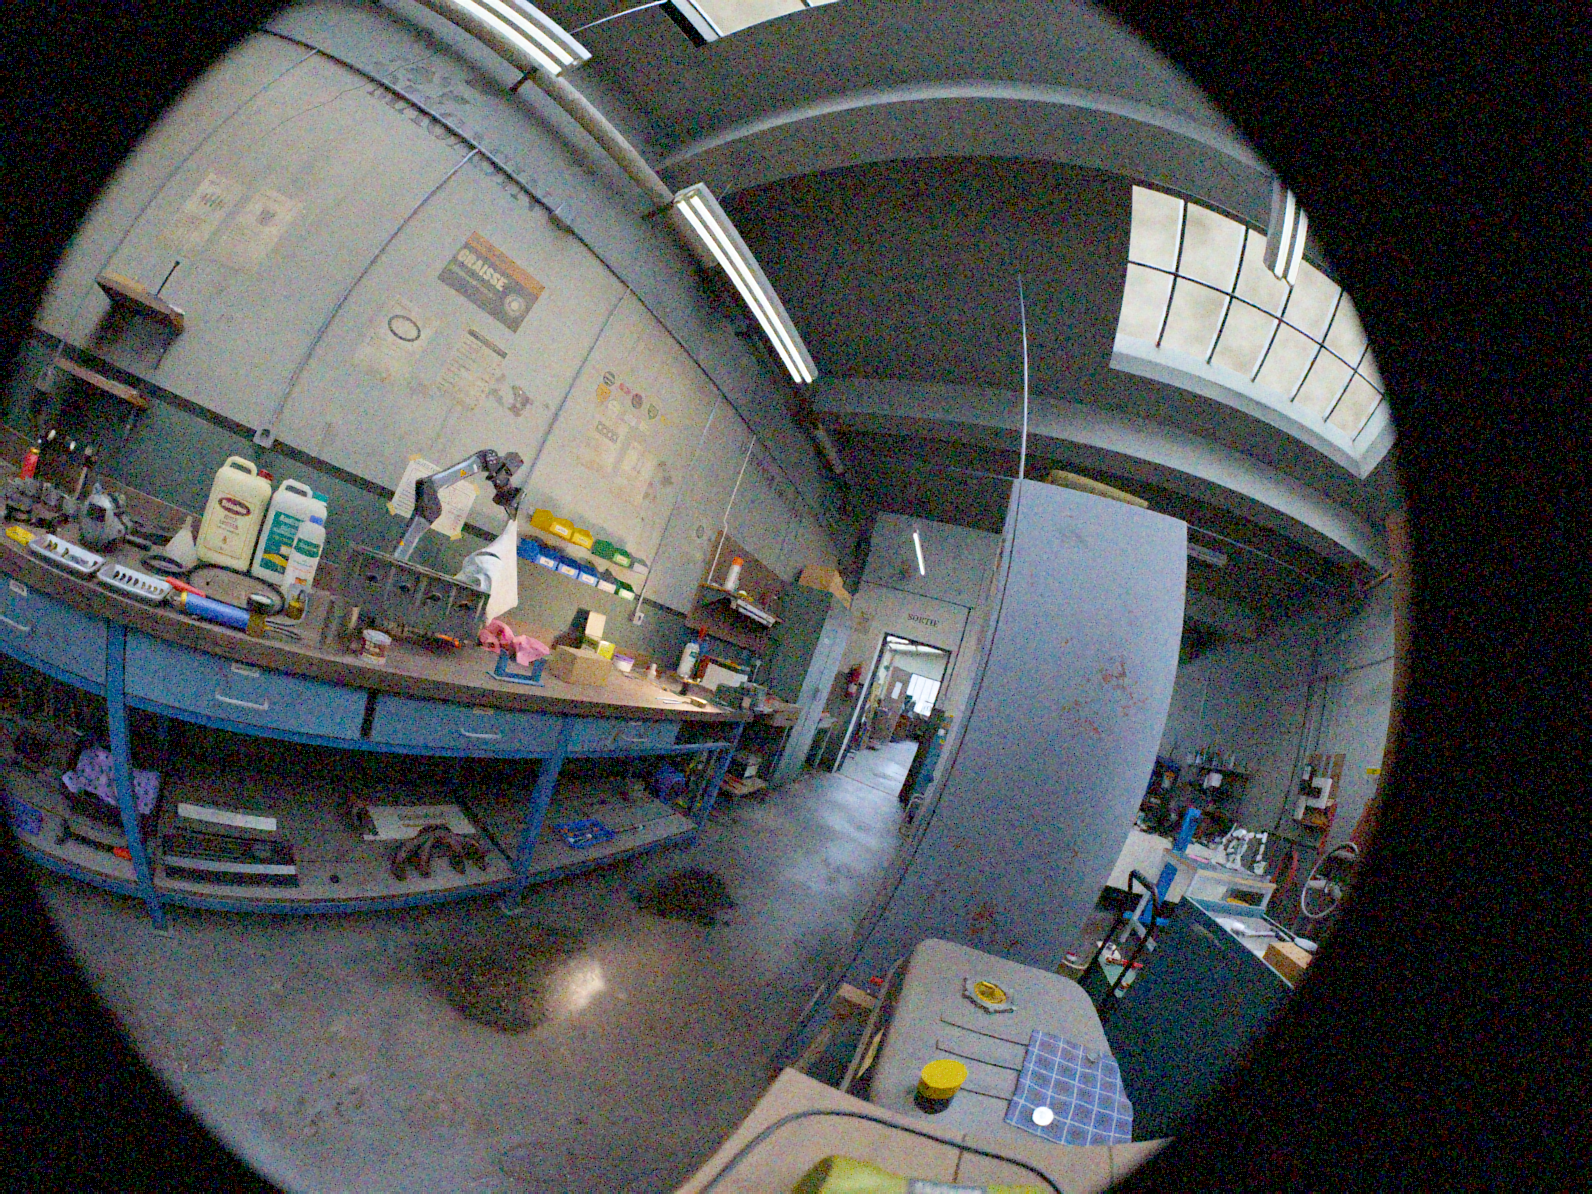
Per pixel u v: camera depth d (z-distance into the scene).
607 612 2.179
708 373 2.283
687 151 1.396
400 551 1.048
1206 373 1.162
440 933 0.923
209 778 0.682
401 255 0.930
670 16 0.654
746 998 1.084
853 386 3.234
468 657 1.160
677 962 1.213
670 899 1.628
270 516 0.800
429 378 1.196
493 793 1.674
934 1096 0.187
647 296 1.811
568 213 1.277
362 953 0.675
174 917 0.280
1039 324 1.763
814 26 0.594
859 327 2.638
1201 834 2.053
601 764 2.412
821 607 3.578
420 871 0.968
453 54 0.523
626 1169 0.334
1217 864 0.852
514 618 1.749
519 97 0.862
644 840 1.799
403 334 1.062
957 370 2.580
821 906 1.869
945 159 1.089
